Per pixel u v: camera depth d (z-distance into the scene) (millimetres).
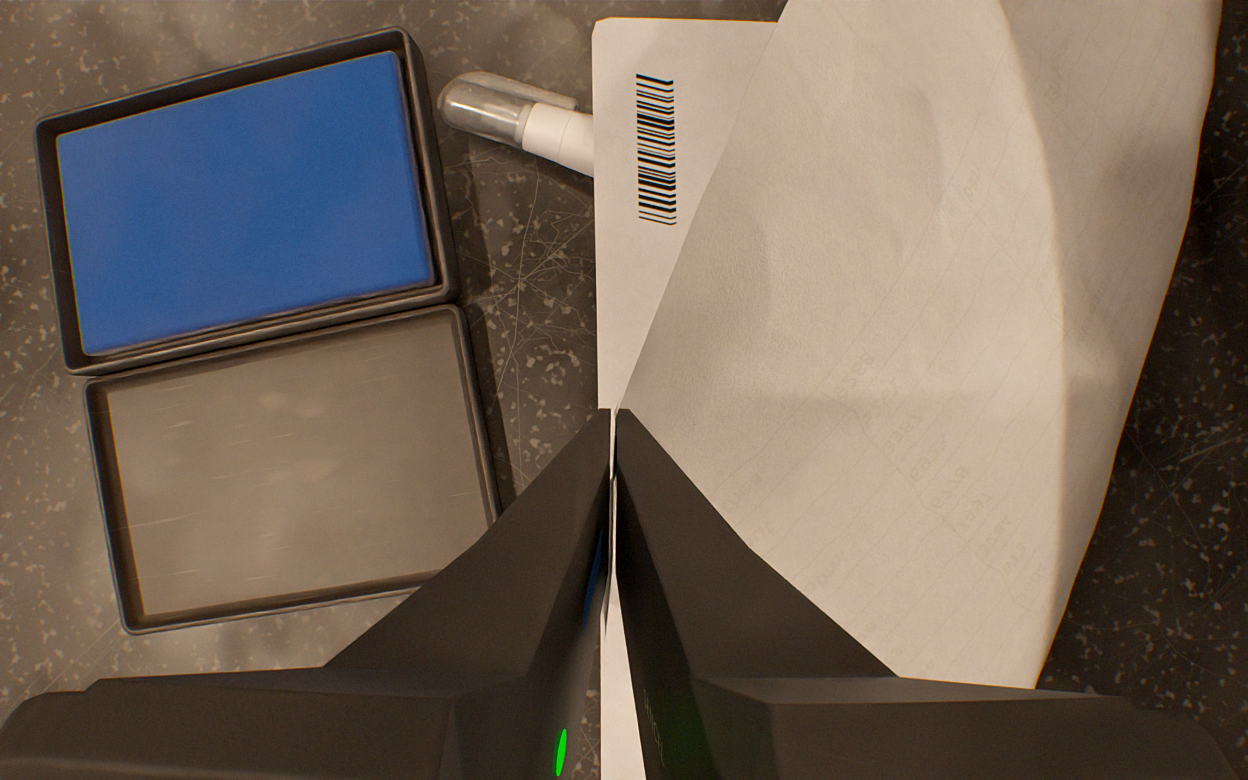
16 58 256
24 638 252
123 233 238
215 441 246
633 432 117
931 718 50
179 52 253
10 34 256
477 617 79
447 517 242
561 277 245
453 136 247
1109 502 235
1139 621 234
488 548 90
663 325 122
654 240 230
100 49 254
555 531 93
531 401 245
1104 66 193
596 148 227
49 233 238
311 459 245
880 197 153
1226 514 233
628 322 234
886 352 159
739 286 134
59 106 255
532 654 75
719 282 130
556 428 244
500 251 246
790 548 166
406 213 233
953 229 165
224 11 252
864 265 152
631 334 234
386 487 243
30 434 253
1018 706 51
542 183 246
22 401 253
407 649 75
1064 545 192
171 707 50
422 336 244
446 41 248
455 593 83
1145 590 234
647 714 99
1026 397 179
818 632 78
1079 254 184
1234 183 235
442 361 243
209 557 246
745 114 132
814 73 145
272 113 236
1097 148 188
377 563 243
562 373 244
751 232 134
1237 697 232
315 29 250
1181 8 205
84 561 251
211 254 236
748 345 142
